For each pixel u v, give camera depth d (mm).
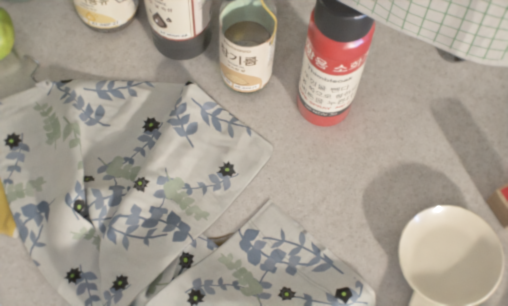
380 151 965
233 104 985
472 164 960
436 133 975
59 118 954
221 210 930
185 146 952
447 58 1010
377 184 949
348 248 919
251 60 907
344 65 836
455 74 1006
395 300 897
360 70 872
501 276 889
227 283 879
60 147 939
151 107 979
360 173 953
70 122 944
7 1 1025
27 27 1021
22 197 926
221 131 968
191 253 900
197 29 949
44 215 920
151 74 998
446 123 980
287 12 1036
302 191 944
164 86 990
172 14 907
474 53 561
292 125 976
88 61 1004
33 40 1014
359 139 970
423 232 920
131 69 1001
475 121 982
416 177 953
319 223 929
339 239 922
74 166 914
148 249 885
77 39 1015
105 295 867
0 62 1001
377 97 992
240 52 893
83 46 1012
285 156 960
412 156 963
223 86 994
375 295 899
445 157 963
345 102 924
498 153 966
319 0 772
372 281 905
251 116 979
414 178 952
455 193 946
